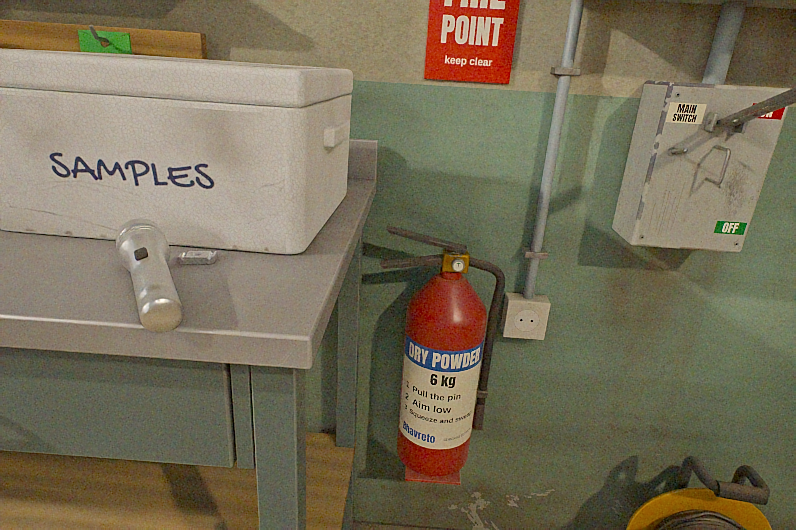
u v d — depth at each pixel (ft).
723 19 2.632
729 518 3.332
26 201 1.811
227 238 1.803
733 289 3.353
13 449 1.608
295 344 1.303
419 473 3.352
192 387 1.493
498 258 3.348
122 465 3.407
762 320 3.424
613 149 3.062
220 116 1.639
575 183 3.146
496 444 3.898
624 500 4.040
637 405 3.713
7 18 2.949
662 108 2.654
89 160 1.733
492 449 3.917
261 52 2.952
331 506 3.191
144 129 1.676
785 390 3.612
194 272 1.634
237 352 1.319
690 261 3.296
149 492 3.213
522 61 2.907
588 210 3.204
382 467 4.029
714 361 3.553
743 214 2.818
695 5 2.769
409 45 2.903
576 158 3.091
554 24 2.831
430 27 2.847
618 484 3.985
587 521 4.136
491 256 3.345
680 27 2.810
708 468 3.889
